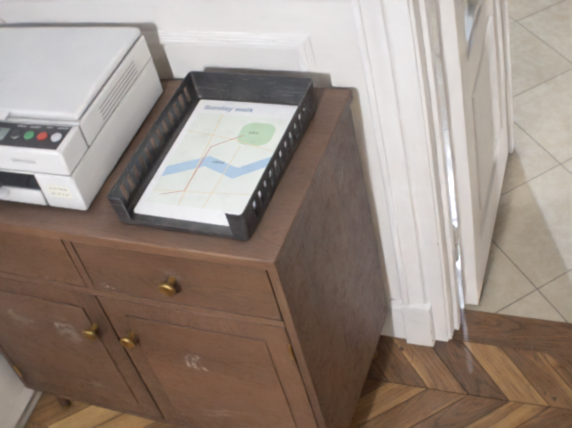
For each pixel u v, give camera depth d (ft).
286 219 4.839
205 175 5.154
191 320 5.432
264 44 5.550
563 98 9.016
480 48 6.456
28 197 5.267
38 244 5.394
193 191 5.080
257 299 5.020
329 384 5.836
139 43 5.490
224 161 5.205
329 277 5.584
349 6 5.171
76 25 6.012
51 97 5.119
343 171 5.611
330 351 5.773
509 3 10.357
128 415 7.347
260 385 5.730
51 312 5.979
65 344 6.271
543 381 6.801
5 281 5.910
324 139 5.229
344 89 5.519
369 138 5.909
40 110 5.054
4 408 7.068
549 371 6.851
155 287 5.291
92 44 5.432
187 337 5.583
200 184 5.109
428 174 5.941
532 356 6.982
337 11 5.227
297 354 5.315
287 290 4.933
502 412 6.690
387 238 6.590
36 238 5.350
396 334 7.362
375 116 5.641
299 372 5.469
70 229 5.122
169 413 6.550
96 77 5.163
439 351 7.204
